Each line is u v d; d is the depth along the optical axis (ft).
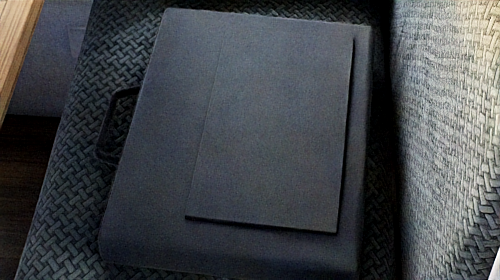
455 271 2.802
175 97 3.671
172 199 3.336
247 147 3.480
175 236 3.229
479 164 2.586
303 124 3.560
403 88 3.835
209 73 3.762
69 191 3.547
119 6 4.292
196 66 3.788
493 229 2.593
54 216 3.466
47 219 3.465
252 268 3.216
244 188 3.351
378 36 4.258
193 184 3.361
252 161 3.435
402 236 3.559
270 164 3.427
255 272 3.231
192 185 3.358
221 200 3.314
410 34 3.793
